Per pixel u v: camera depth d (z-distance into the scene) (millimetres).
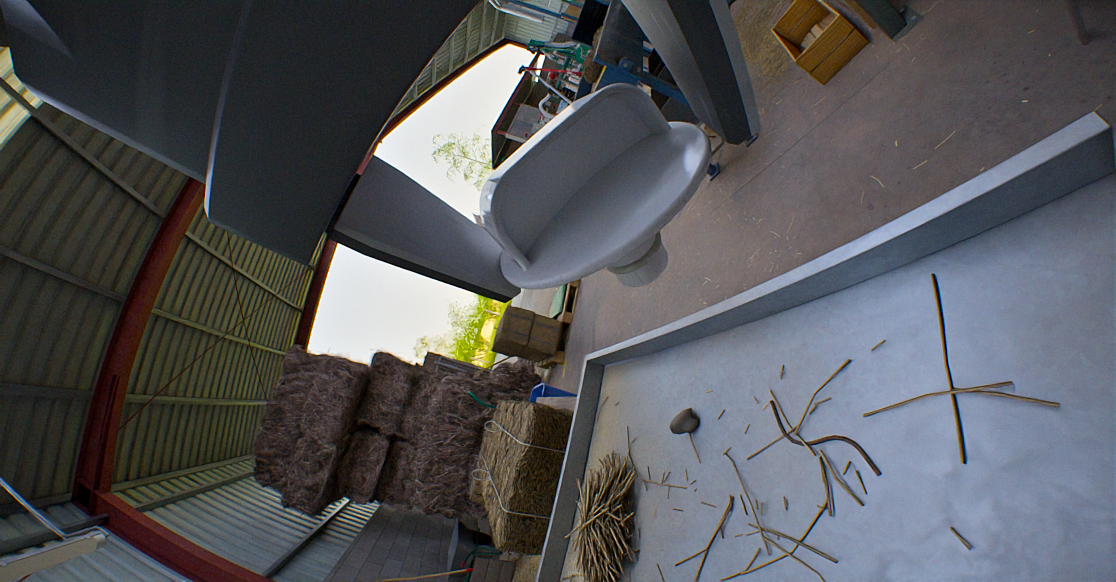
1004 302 87
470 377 4382
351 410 3931
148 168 2358
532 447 802
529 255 86
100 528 741
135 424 2335
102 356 1956
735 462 253
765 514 197
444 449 3627
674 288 1859
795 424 208
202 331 3703
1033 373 66
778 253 1108
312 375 3829
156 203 2595
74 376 1583
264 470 3237
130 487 1999
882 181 692
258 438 3314
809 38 1010
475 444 3818
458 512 3359
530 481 770
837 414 176
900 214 624
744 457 245
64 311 1504
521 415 949
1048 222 67
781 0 1268
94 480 1448
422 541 3988
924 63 535
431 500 3309
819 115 983
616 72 1278
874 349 161
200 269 3562
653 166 72
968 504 76
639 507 359
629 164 79
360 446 3971
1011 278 85
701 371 356
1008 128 330
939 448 101
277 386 3753
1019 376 73
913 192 587
